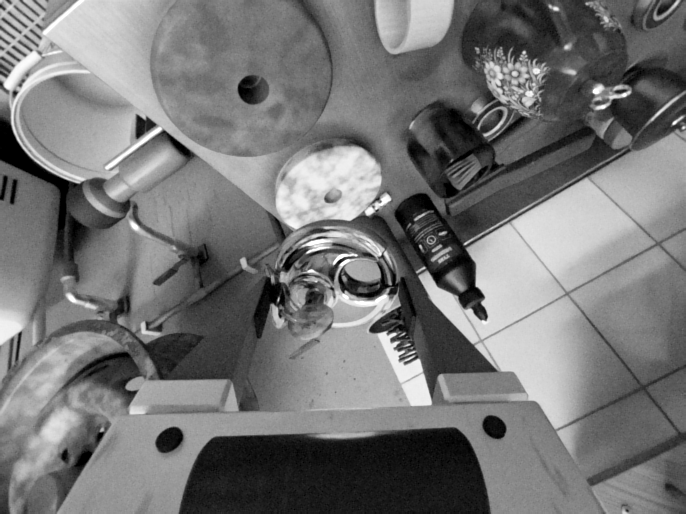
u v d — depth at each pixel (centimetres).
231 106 24.7
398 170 44.0
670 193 49.6
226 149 27.5
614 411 43.0
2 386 43.5
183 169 95.3
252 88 26.5
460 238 57.7
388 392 54.4
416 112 36.8
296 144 33.6
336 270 16.5
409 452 6.9
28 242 78.9
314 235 15.9
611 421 42.8
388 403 53.8
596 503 7.2
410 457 6.8
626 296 47.0
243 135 27.1
